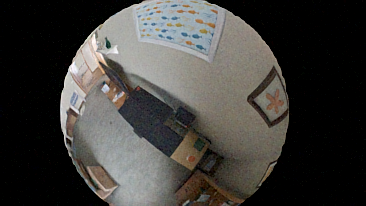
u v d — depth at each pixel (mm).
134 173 1384
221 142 922
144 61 591
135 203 979
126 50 577
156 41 346
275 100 148
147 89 1066
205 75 389
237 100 363
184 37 265
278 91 111
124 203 867
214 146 1231
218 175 1165
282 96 92
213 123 708
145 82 923
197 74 416
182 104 802
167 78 613
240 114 412
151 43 392
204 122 806
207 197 596
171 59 432
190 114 690
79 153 1232
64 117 774
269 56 70
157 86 821
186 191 935
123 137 1669
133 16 186
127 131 1723
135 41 427
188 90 578
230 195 301
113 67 1275
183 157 945
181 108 707
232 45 183
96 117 1809
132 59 661
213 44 220
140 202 1031
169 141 631
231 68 265
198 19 156
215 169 1289
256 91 221
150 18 212
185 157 945
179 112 695
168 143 625
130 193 1131
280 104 120
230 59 237
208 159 1423
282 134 126
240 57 198
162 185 1315
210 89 442
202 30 196
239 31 108
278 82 92
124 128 1744
